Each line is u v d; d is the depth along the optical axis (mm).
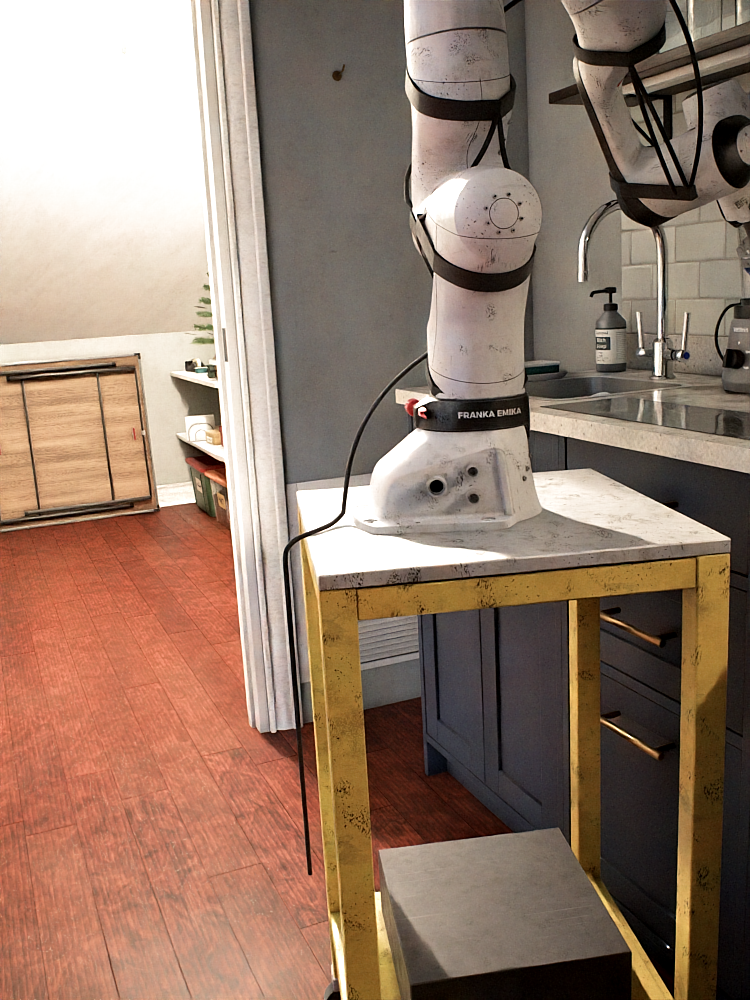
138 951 1684
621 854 1570
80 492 5148
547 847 1371
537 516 1118
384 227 2422
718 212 1937
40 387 5054
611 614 1469
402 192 2425
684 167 1223
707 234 1975
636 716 1471
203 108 2238
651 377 1980
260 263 2294
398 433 2533
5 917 1796
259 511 2417
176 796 2219
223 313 2307
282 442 2412
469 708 2023
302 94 2284
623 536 1011
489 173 973
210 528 4832
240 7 2176
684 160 1221
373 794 2183
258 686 2497
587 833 1466
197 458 5305
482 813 2077
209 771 2331
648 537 1001
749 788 1256
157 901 1826
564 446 1553
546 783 1750
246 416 2351
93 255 4495
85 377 5141
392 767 2303
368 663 2606
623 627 1398
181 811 2151
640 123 2117
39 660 3131
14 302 4666
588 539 1007
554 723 1698
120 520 5123
